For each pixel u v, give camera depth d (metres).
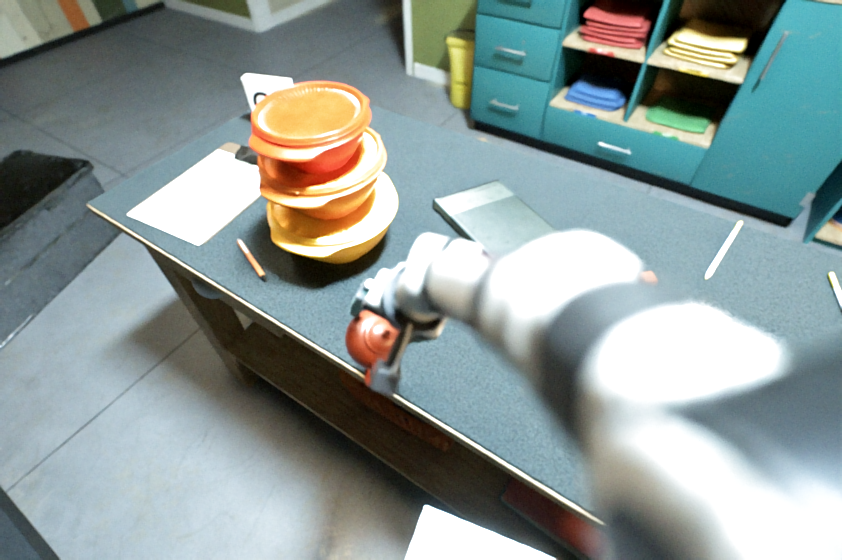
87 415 1.557
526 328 0.147
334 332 0.770
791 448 0.066
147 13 4.089
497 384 0.697
